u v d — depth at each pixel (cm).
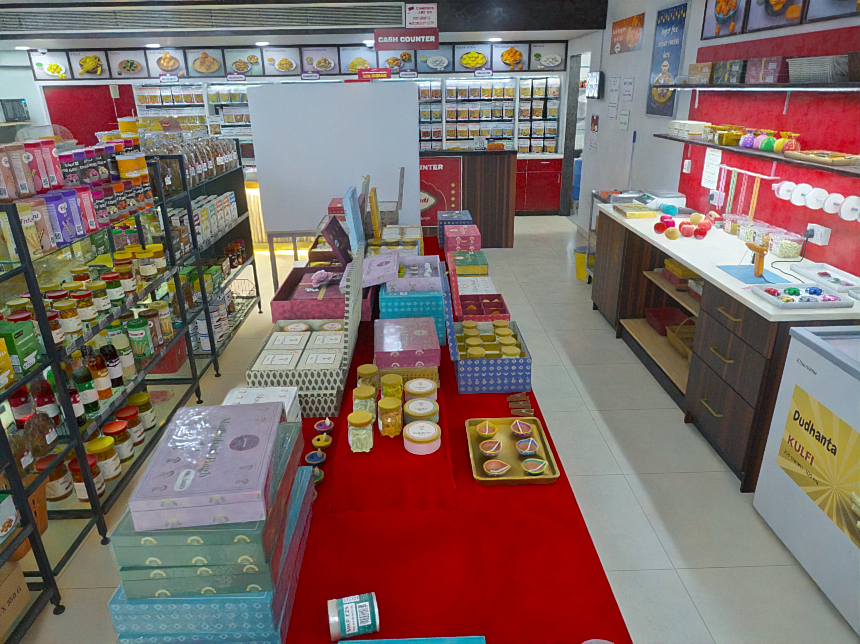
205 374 390.7
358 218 307.8
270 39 680.8
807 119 303.3
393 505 154.4
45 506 228.1
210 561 107.0
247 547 105.8
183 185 340.3
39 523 225.1
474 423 189.4
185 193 339.0
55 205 218.2
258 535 104.8
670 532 245.8
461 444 181.5
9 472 189.7
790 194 297.6
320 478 163.0
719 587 218.6
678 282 376.9
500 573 133.2
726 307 273.5
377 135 420.3
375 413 172.5
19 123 770.8
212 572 107.8
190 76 771.7
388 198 437.5
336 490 152.0
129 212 277.4
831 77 250.4
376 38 616.6
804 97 305.2
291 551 124.9
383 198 437.3
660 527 248.6
